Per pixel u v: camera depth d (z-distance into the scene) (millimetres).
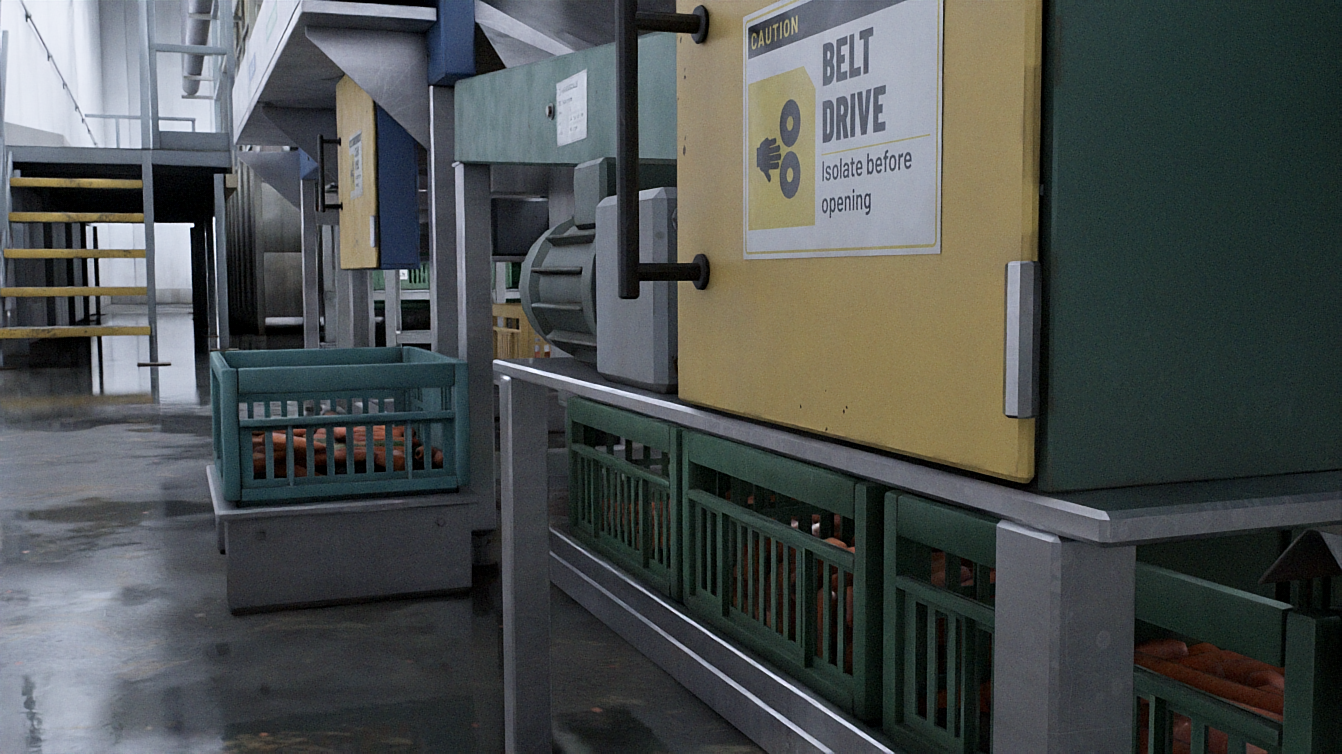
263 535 1580
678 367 623
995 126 379
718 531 1317
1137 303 381
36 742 1148
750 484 1867
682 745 1132
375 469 1686
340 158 2443
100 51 19505
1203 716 699
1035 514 373
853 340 463
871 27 443
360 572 1629
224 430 1552
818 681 1098
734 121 552
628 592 1426
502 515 982
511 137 1475
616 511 1672
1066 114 368
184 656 1405
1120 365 381
